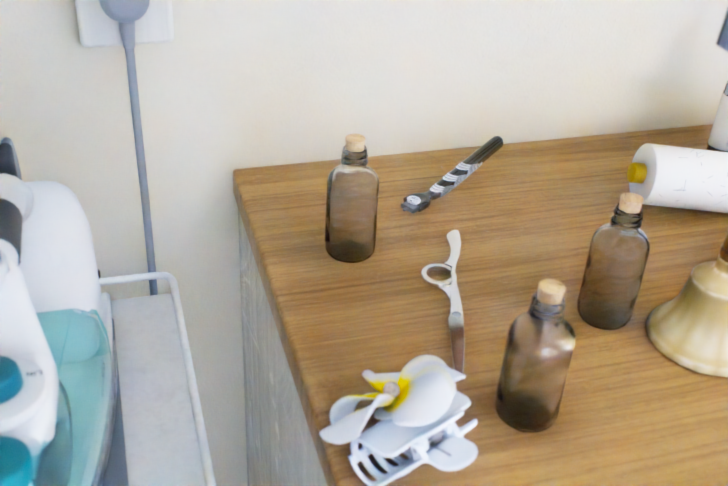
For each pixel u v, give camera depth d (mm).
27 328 492
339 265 699
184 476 570
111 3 656
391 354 613
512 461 537
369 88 815
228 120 796
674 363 618
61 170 780
